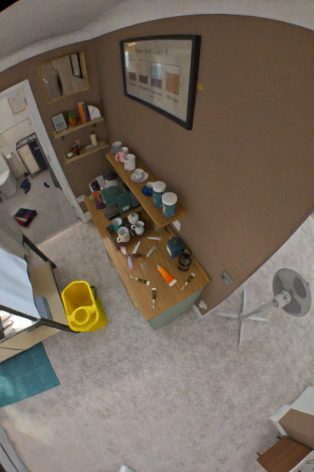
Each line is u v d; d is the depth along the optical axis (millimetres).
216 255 1053
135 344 1898
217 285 1229
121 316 2043
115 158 1368
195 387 1677
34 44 572
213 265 1146
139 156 1328
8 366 1586
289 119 335
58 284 2190
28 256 2367
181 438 1372
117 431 1388
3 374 1515
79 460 1108
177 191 1092
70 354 1790
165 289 1290
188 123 647
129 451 1262
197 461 1202
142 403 1579
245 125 465
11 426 1151
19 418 1254
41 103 1101
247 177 581
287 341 1881
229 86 414
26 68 742
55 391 1547
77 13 292
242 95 402
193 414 1522
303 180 400
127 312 2068
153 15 352
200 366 1791
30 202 2895
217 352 1864
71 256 2387
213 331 1979
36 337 1637
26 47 550
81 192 2223
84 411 1474
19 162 2961
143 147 1184
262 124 414
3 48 316
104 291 2177
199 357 1840
